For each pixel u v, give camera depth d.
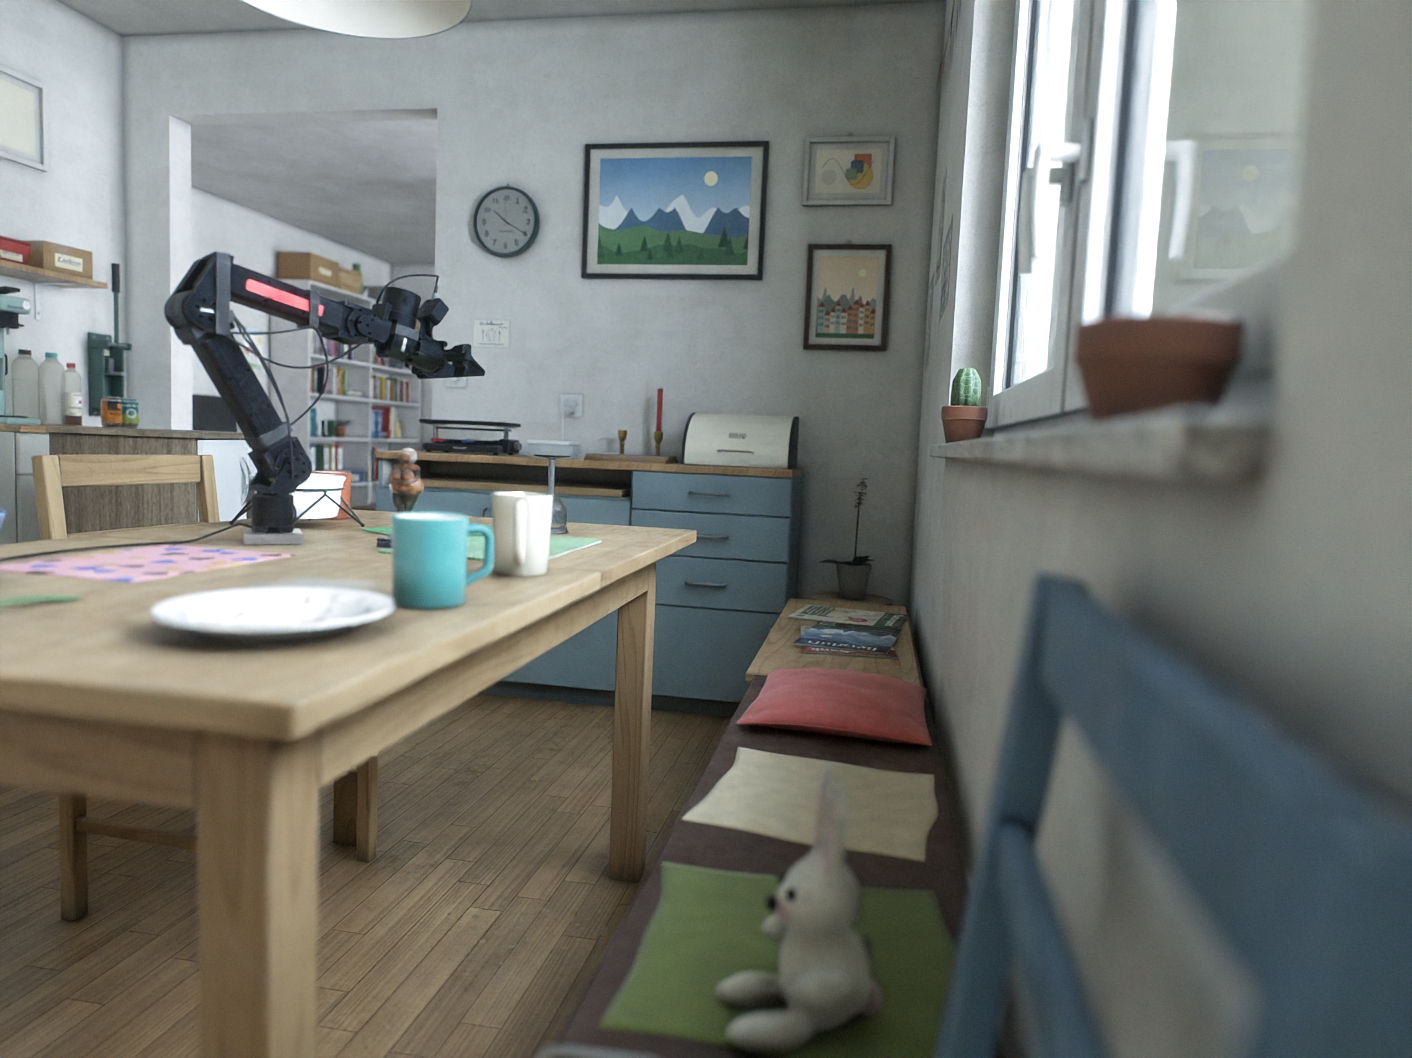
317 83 3.664
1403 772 0.257
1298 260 0.341
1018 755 0.540
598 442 3.565
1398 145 0.278
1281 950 0.190
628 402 3.531
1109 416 0.562
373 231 7.317
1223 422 0.360
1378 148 0.290
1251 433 0.358
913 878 1.036
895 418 3.353
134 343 3.906
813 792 1.281
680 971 0.832
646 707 1.917
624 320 3.509
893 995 0.810
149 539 1.435
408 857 2.004
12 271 3.240
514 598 1.047
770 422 3.181
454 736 2.818
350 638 0.812
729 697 3.067
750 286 3.412
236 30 3.696
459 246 3.608
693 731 2.968
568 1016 1.476
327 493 1.685
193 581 1.069
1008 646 0.978
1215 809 0.246
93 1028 1.397
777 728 1.568
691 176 3.413
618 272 3.492
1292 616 0.330
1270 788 0.213
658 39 3.405
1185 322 0.526
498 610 0.971
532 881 1.919
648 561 1.567
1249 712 0.258
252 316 6.833
